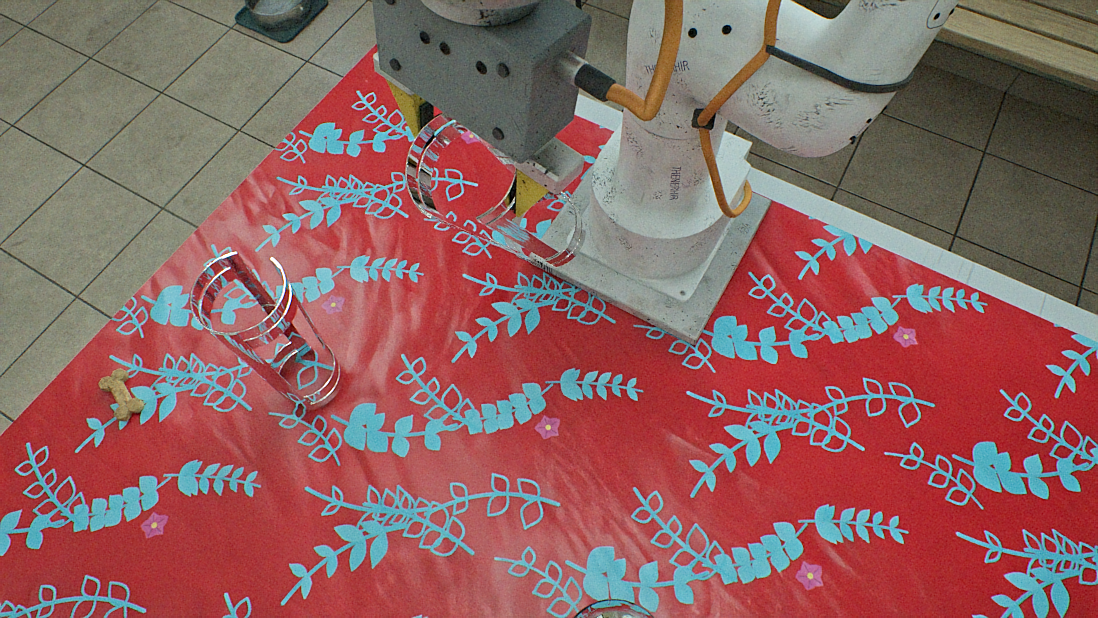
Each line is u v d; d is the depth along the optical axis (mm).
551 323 660
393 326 663
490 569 560
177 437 618
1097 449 591
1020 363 629
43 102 2036
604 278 664
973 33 1440
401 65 337
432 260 696
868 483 583
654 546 565
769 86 419
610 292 657
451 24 294
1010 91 1943
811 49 404
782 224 705
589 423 614
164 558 570
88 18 2200
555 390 629
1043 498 573
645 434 608
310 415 624
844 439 601
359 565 564
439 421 619
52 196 1874
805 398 619
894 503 575
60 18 2204
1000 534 561
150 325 671
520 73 286
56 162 1929
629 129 542
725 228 678
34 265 1773
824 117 408
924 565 552
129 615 551
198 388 639
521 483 592
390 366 644
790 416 612
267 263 700
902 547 559
